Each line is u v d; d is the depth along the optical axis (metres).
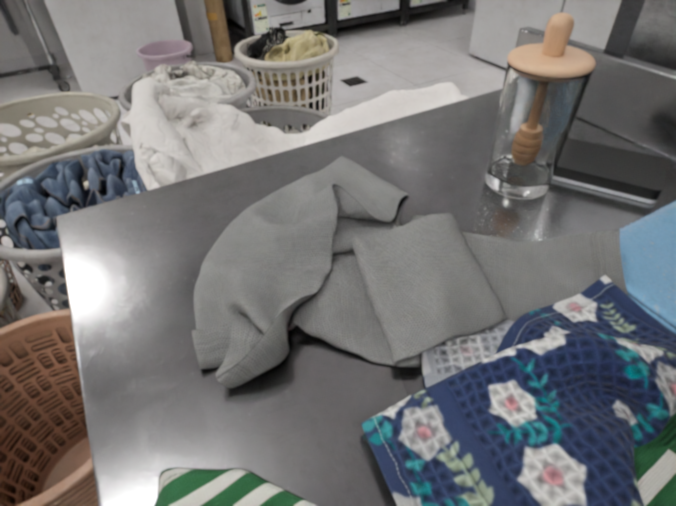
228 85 1.659
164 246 0.452
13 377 0.910
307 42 1.905
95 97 1.586
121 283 0.413
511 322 0.361
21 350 0.910
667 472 0.273
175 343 0.360
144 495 0.274
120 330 0.372
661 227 0.411
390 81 3.013
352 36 3.787
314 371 0.338
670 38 0.566
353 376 0.334
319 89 2.011
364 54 3.436
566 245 0.402
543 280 0.400
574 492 0.251
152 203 0.509
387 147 0.594
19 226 1.007
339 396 0.321
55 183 1.132
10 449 0.924
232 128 0.863
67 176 1.127
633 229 0.409
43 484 0.983
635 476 0.259
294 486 0.276
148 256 0.441
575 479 0.256
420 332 0.339
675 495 0.263
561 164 0.518
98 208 0.504
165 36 2.818
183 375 0.338
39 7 3.199
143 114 0.717
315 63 1.886
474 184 0.523
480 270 0.388
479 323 0.354
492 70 3.119
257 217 0.454
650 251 0.394
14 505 0.884
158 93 0.778
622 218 0.468
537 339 0.331
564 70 0.400
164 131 0.712
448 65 3.214
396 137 0.614
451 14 4.229
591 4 2.437
